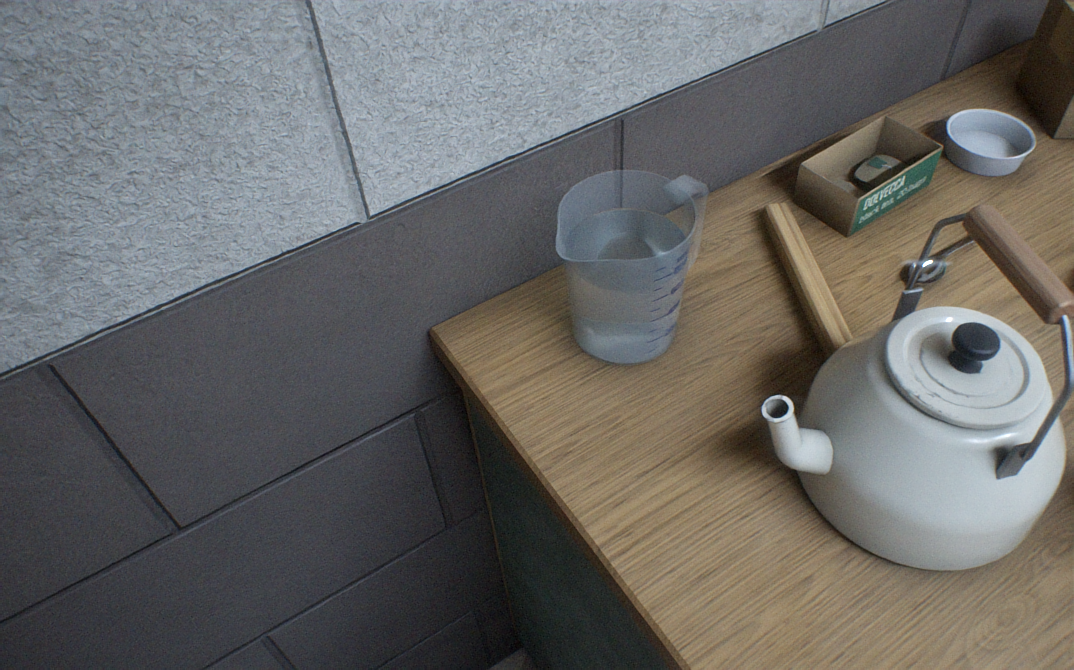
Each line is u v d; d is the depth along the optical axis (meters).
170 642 0.850
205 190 0.554
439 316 0.767
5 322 0.532
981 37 0.998
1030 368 0.541
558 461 0.661
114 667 0.824
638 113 0.744
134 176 0.520
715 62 0.759
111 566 0.730
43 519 0.653
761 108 0.842
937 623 0.562
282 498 0.805
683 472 0.650
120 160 0.509
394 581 1.032
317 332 0.693
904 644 0.554
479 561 1.128
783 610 0.573
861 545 0.593
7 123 0.459
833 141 0.927
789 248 0.782
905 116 0.954
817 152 0.915
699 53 0.740
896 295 0.767
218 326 0.631
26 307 0.534
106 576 0.735
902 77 0.955
